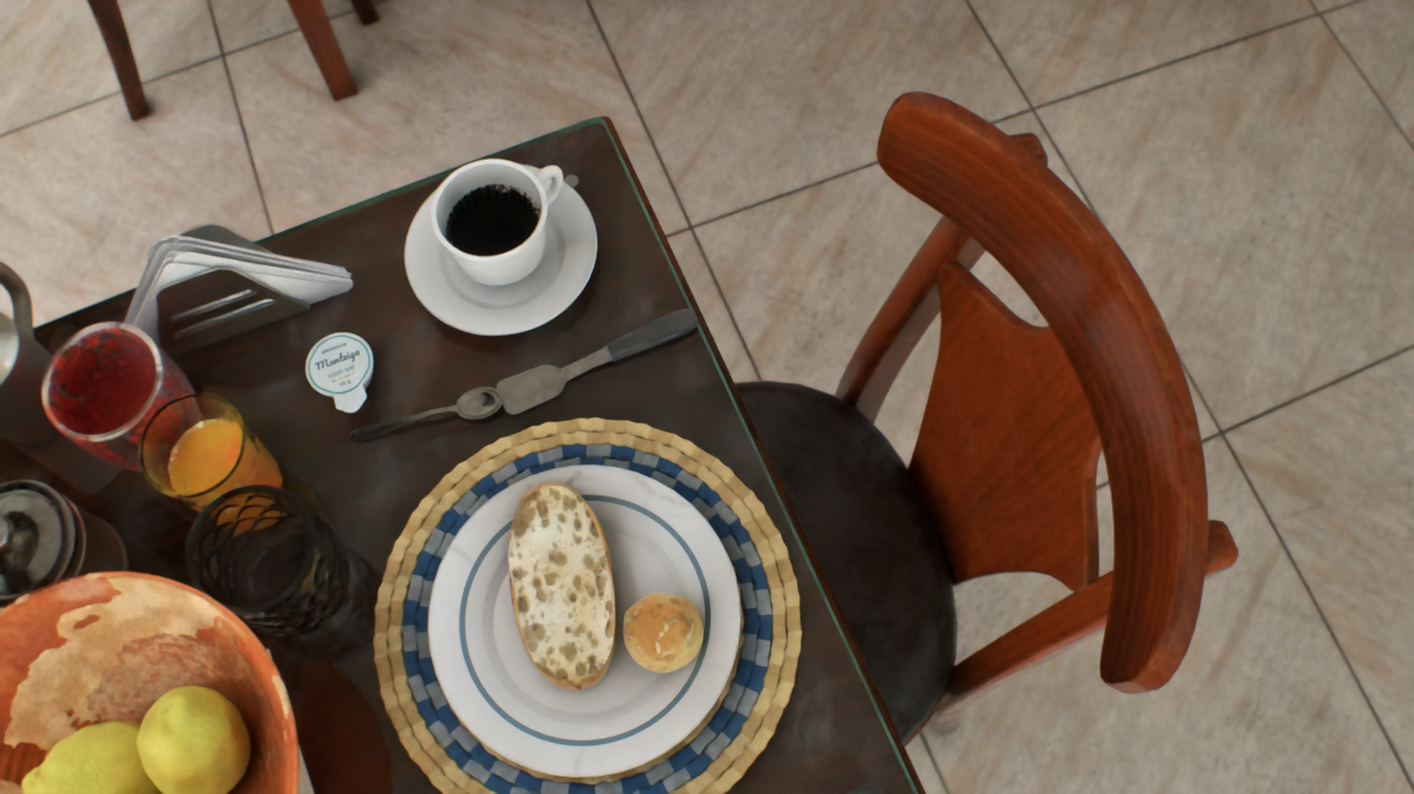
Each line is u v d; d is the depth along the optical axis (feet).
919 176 2.799
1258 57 6.279
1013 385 2.995
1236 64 6.255
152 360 2.496
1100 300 2.546
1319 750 4.951
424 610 2.460
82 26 6.126
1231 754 4.938
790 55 6.163
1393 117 6.175
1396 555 5.280
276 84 6.012
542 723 2.351
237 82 6.011
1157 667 2.221
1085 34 6.284
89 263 5.610
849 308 5.642
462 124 5.950
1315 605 5.185
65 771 2.082
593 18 6.213
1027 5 6.341
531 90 6.036
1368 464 5.439
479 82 6.045
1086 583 2.712
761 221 5.797
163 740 2.031
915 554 3.568
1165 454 2.389
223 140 5.881
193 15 6.164
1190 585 2.244
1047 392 2.860
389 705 2.390
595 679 2.348
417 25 6.168
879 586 3.516
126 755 2.129
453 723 2.384
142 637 2.236
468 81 6.046
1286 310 5.719
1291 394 5.556
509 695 2.372
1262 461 5.428
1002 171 2.614
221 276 2.460
